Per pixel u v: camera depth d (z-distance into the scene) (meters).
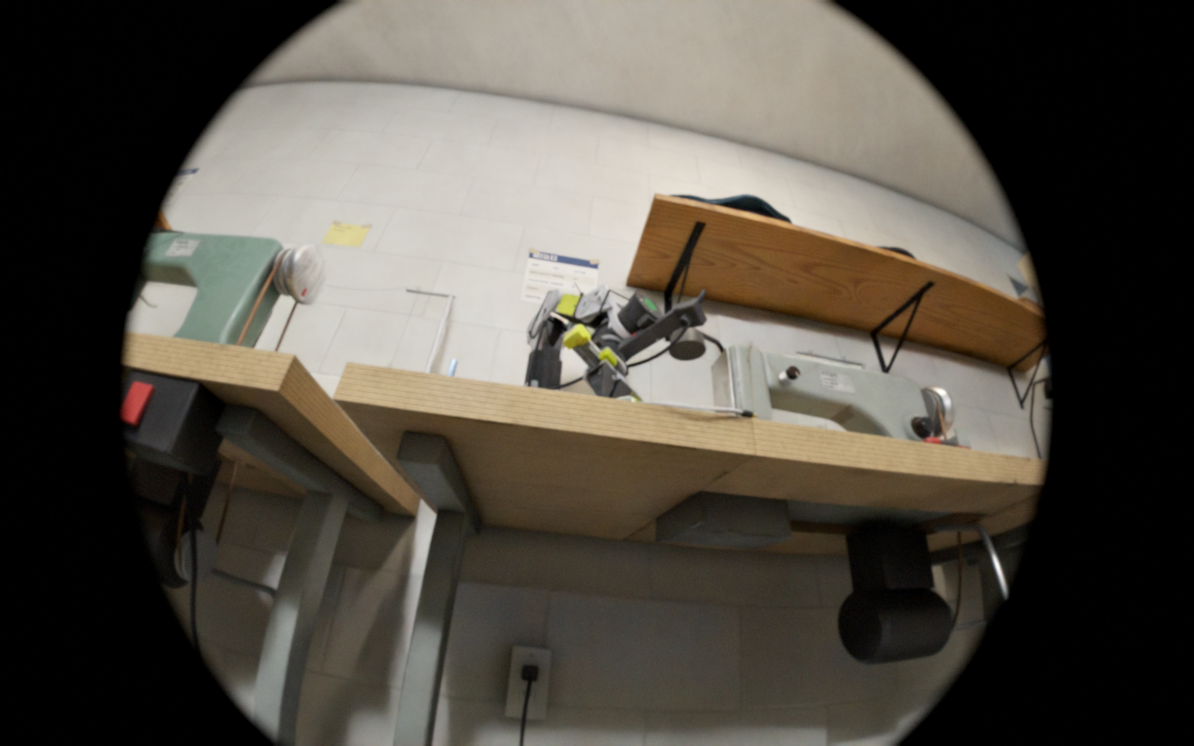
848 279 1.077
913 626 0.525
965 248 1.681
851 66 1.335
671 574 0.833
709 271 1.108
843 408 0.659
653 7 1.271
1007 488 0.418
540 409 0.354
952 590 0.896
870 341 1.247
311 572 0.497
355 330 0.984
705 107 1.583
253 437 0.363
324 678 0.649
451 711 0.662
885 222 1.616
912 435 0.627
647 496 0.520
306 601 0.486
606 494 0.527
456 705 0.668
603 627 0.767
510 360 1.011
